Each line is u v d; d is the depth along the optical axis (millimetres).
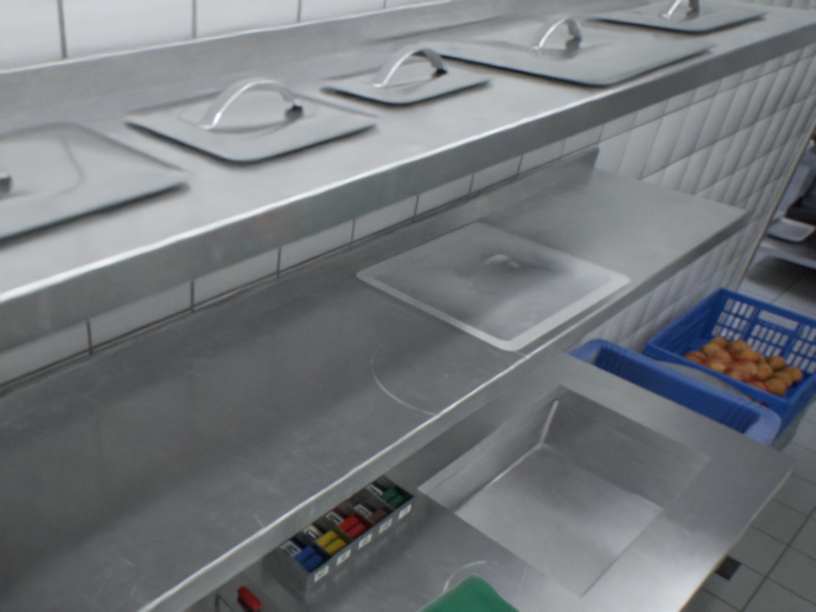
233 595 1112
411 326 975
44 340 798
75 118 641
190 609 1090
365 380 873
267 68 802
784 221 3981
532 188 1357
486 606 1099
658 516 1267
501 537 1443
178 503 703
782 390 2364
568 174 1431
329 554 1142
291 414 818
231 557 654
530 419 1561
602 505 1517
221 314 945
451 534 1230
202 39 737
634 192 1382
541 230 1235
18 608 603
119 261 417
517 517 1487
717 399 1745
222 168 539
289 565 1145
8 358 778
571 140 1412
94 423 803
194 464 749
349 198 530
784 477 1351
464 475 1450
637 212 1302
